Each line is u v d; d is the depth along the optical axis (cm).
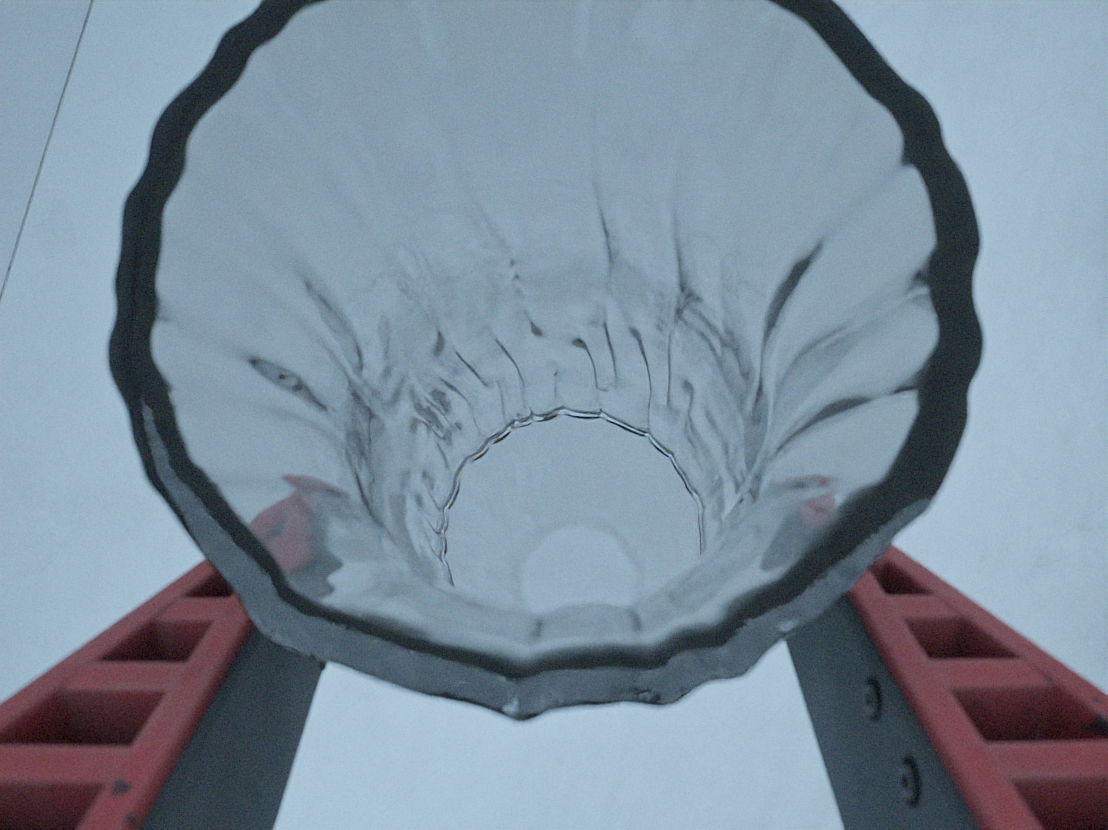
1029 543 58.3
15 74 50.7
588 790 59.9
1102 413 57.4
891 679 7.6
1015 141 55.8
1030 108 55.6
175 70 55.4
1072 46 55.2
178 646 8.4
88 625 58.9
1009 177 56.0
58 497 58.0
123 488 58.0
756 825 60.2
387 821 60.2
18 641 59.0
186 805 6.5
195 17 55.1
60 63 54.3
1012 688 7.3
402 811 60.1
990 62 55.3
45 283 56.7
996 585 58.5
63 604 58.7
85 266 56.6
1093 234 56.3
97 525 58.2
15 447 57.7
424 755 59.7
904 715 7.1
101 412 57.5
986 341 57.0
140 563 58.5
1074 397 57.3
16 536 58.3
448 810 60.1
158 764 6.4
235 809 7.5
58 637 59.0
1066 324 56.9
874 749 7.7
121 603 58.7
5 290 56.7
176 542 58.3
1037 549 58.3
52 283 56.7
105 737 7.5
